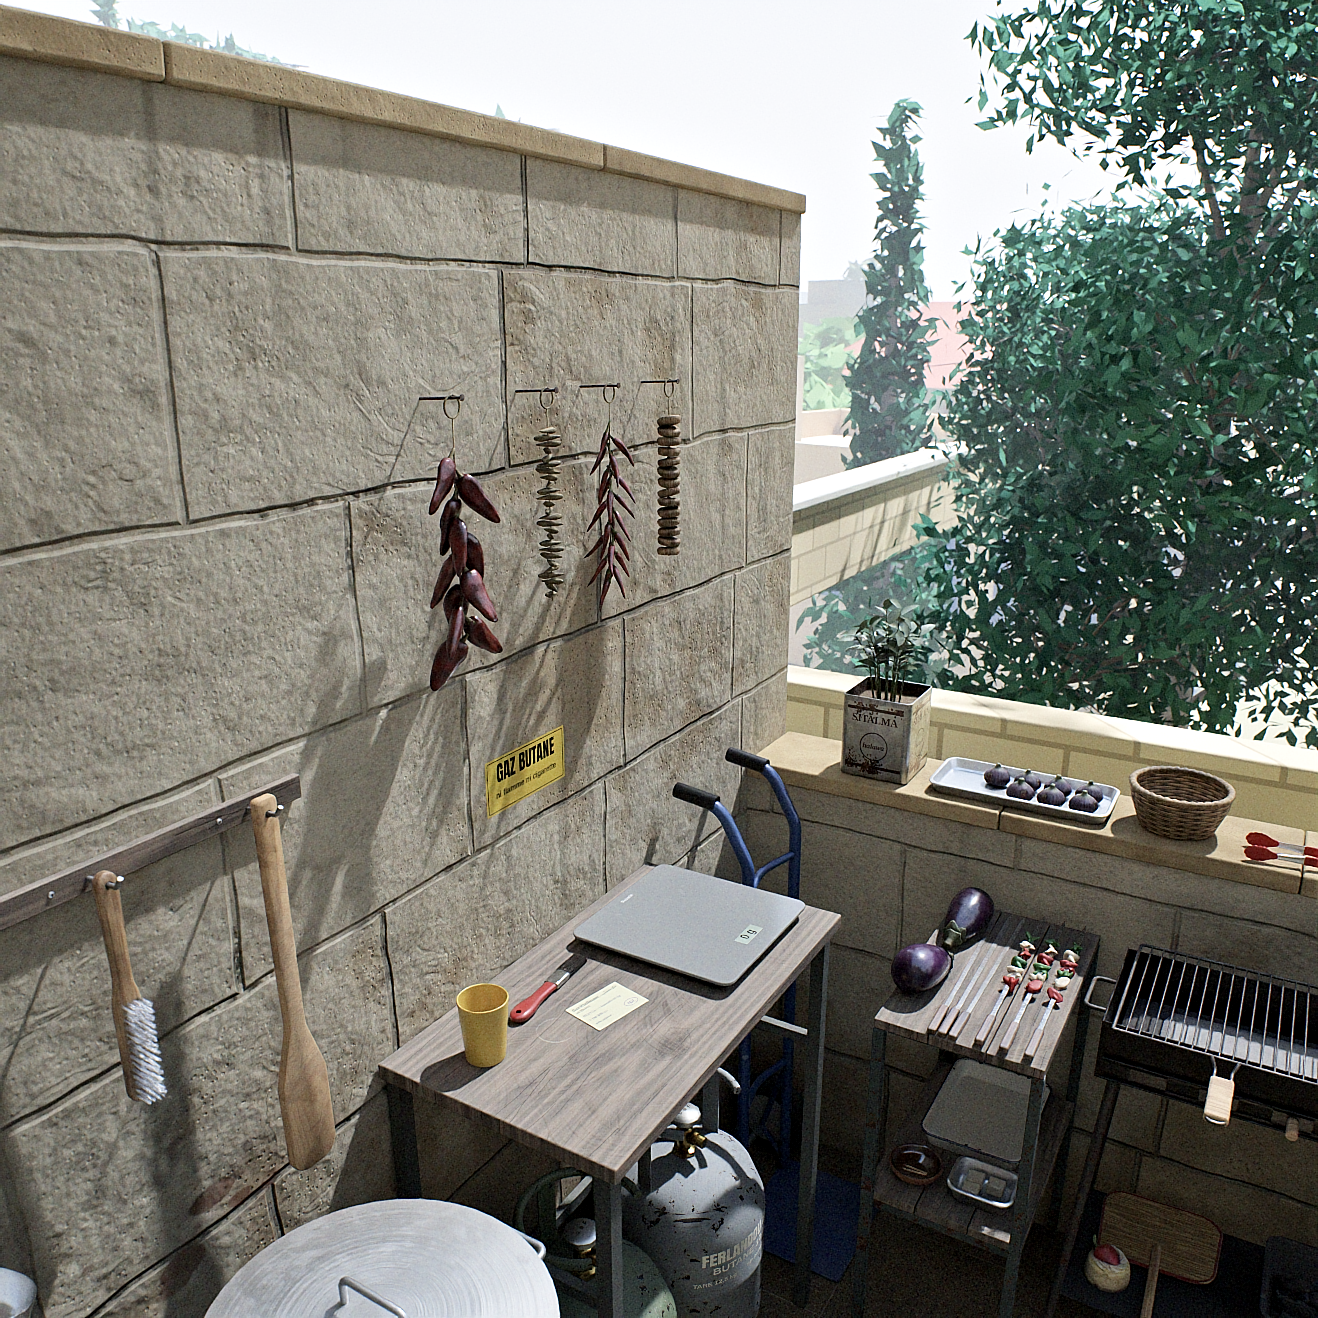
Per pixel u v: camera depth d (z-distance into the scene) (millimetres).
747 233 2091
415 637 1469
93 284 1012
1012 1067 1754
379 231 1305
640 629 1969
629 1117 1420
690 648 2142
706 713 2243
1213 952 2023
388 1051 1544
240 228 1140
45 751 1042
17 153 932
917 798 2251
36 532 1003
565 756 1822
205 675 1189
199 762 1199
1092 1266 1946
